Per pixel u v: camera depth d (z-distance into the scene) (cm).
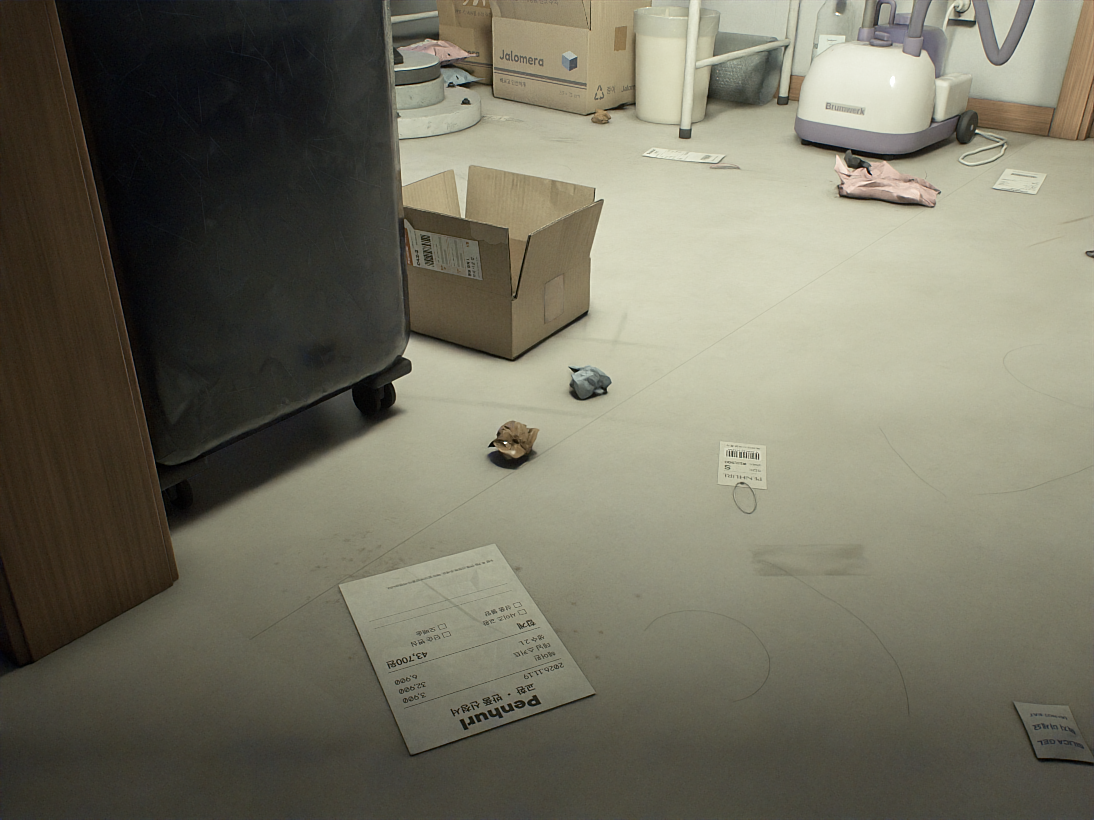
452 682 77.4
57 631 79.9
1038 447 110.3
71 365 73.9
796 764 70.9
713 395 120.4
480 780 69.3
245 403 94.8
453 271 127.0
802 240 171.3
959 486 103.1
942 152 225.5
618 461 106.8
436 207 141.8
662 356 130.0
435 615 84.3
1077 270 159.3
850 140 219.9
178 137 81.1
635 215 182.9
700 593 87.4
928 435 112.4
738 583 88.7
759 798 68.2
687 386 122.5
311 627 83.0
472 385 122.1
